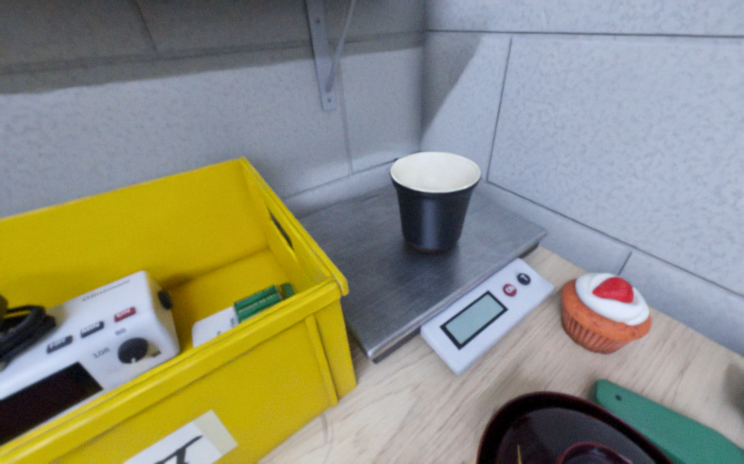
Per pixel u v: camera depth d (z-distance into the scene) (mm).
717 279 307
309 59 421
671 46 274
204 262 396
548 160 410
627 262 373
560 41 347
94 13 286
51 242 293
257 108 409
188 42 336
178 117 361
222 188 368
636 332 262
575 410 186
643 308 270
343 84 467
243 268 411
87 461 144
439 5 465
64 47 284
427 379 281
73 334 262
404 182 375
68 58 289
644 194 333
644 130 312
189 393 163
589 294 280
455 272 342
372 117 526
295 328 192
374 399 268
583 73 339
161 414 158
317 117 466
